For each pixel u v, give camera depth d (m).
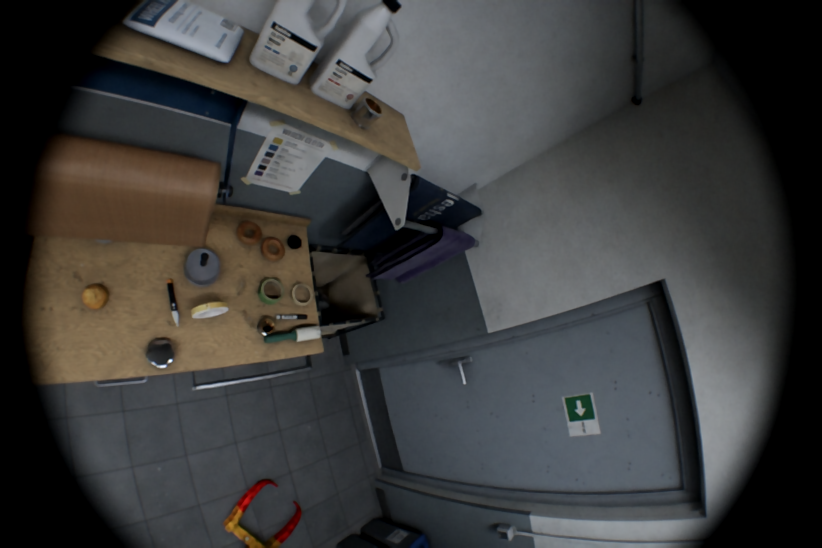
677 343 0.737
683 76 0.601
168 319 0.637
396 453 1.775
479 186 1.244
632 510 0.728
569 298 0.971
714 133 0.562
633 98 0.728
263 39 0.311
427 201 0.935
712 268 0.604
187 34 0.235
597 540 0.740
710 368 0.589
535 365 1.157
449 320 1.374
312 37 0.332
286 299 0.978
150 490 0.809
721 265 0.582
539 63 0.591
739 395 0.504
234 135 0.478
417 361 1.664
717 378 0.567
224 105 0.502
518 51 0.550
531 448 1.127
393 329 1.659
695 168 0.627
